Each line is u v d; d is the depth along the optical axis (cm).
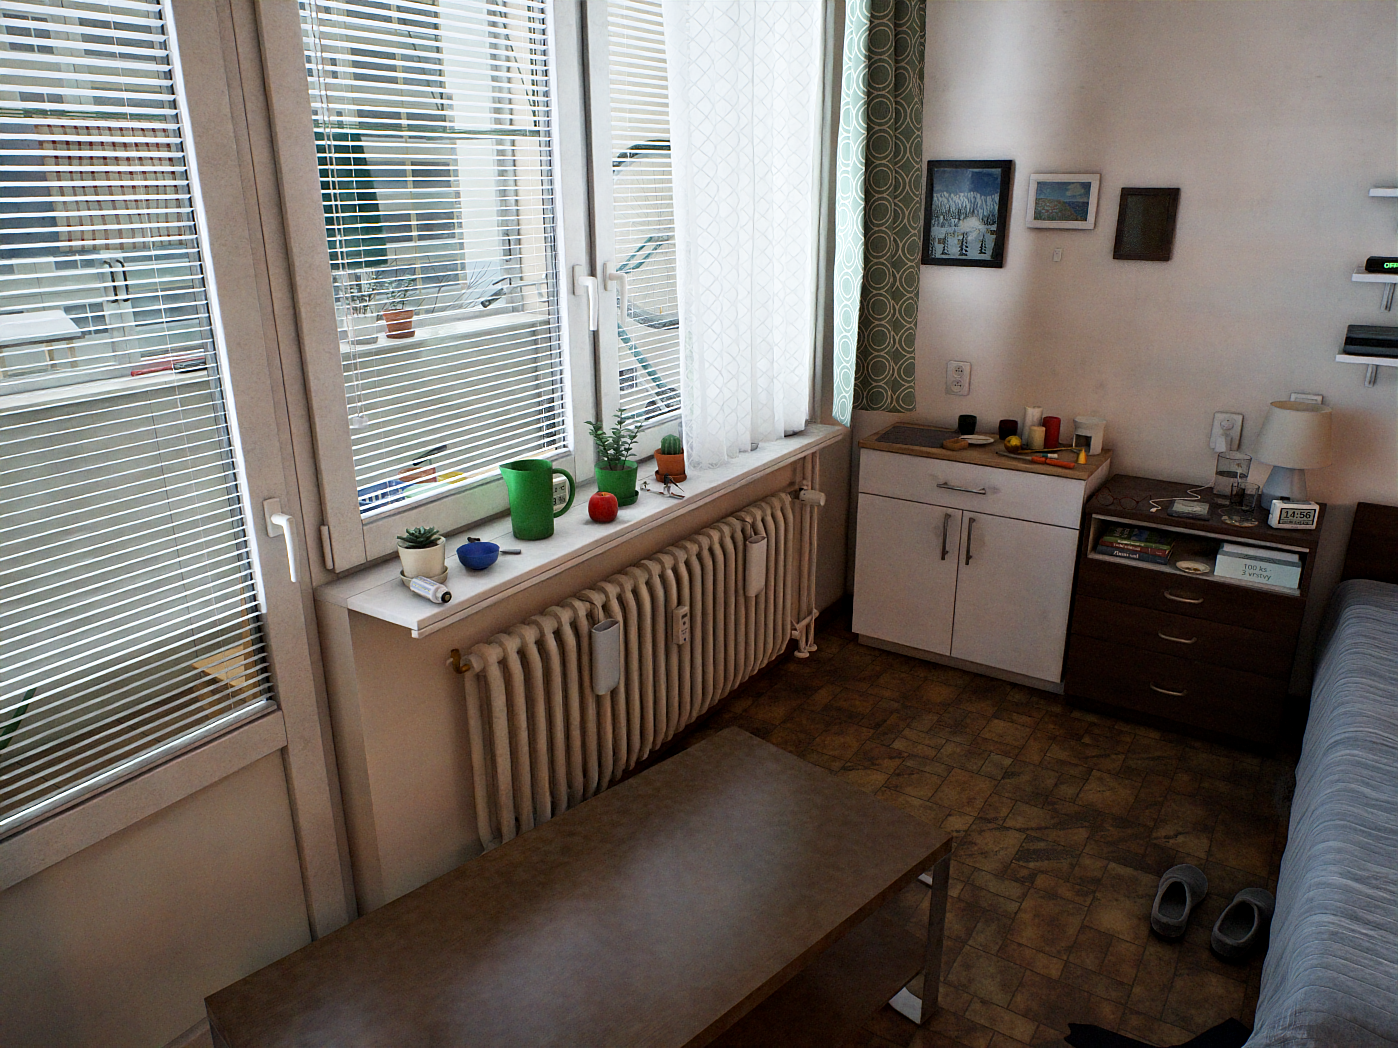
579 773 253.6
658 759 308.3
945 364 365.2
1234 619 296.3
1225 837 271.6
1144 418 333.9
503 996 161.3
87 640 168.5
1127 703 320.6
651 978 164.8
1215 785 294.6
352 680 207.5
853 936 213.6
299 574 193.4
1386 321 291.3
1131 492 321.3
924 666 366.1
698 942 172.5
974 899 248.6
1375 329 283.3
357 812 220.6
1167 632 307.7
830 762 306.5
